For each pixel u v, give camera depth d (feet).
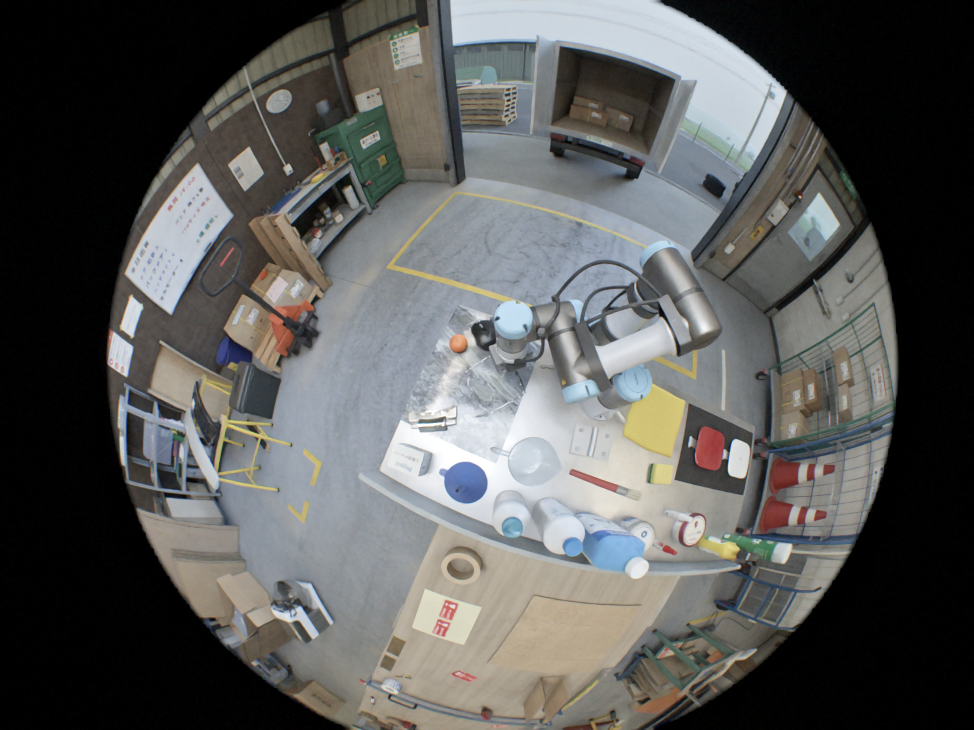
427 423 1.935
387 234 6.741
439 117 4.990
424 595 1.540
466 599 1.552
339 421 4.665
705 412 2.013
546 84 4.368
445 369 2.183
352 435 4.570
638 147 6.369
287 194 4.284
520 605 1.529
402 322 5.528
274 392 4.703
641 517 1.694
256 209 3.655
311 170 4.809
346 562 3.472
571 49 3.275
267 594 2.269
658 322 0.974
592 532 1.282
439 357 2.224
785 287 4.366
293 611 1.750
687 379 5.048
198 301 2.781
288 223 3.637
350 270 6.220
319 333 5.458
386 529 3.890
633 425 1.994
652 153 5.835
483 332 2.183
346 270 6.231
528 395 2.108
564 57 3.609
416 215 7.057
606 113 6.534
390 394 4.914
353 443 4.510
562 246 6.446
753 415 4.618
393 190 7.880
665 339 0.928
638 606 1.398
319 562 3.346
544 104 5.267
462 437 1.975
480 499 1.797
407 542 3.817
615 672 1.990
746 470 1.679
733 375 5.079
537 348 2.259
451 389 2.119
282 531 3.483
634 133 7.567
